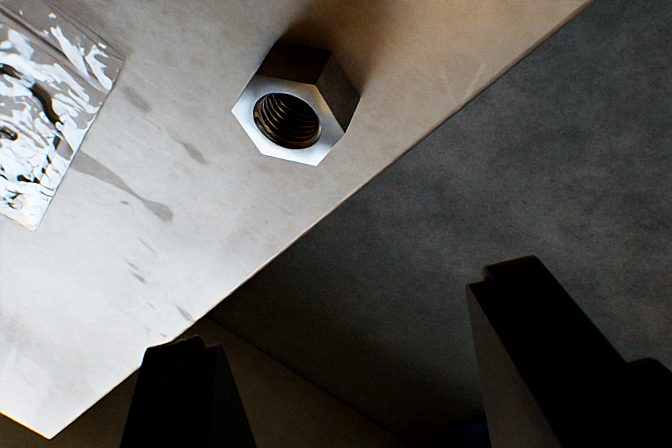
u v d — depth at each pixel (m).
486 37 0.182
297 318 2.019
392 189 1.527
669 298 1.499
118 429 1.889
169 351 0.068
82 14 0.220
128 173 0.271
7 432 1.745
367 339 1.983
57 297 0.366
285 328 2.079
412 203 1.538
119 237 0.306
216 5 0.202
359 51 0.198
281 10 0.196
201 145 0.247
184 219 0.281
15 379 0.473
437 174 1.454
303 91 0.193
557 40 1.160
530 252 1.532
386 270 1.734
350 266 1.768
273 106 0.214
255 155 0.242
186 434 0.058
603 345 0.054
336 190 0.241
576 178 1.350
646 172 1.290
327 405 2.267
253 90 0.198
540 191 1.401
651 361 0.064
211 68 0.220
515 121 1.300
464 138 1.365
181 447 0.056
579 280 1.546
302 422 2.191
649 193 1.321
